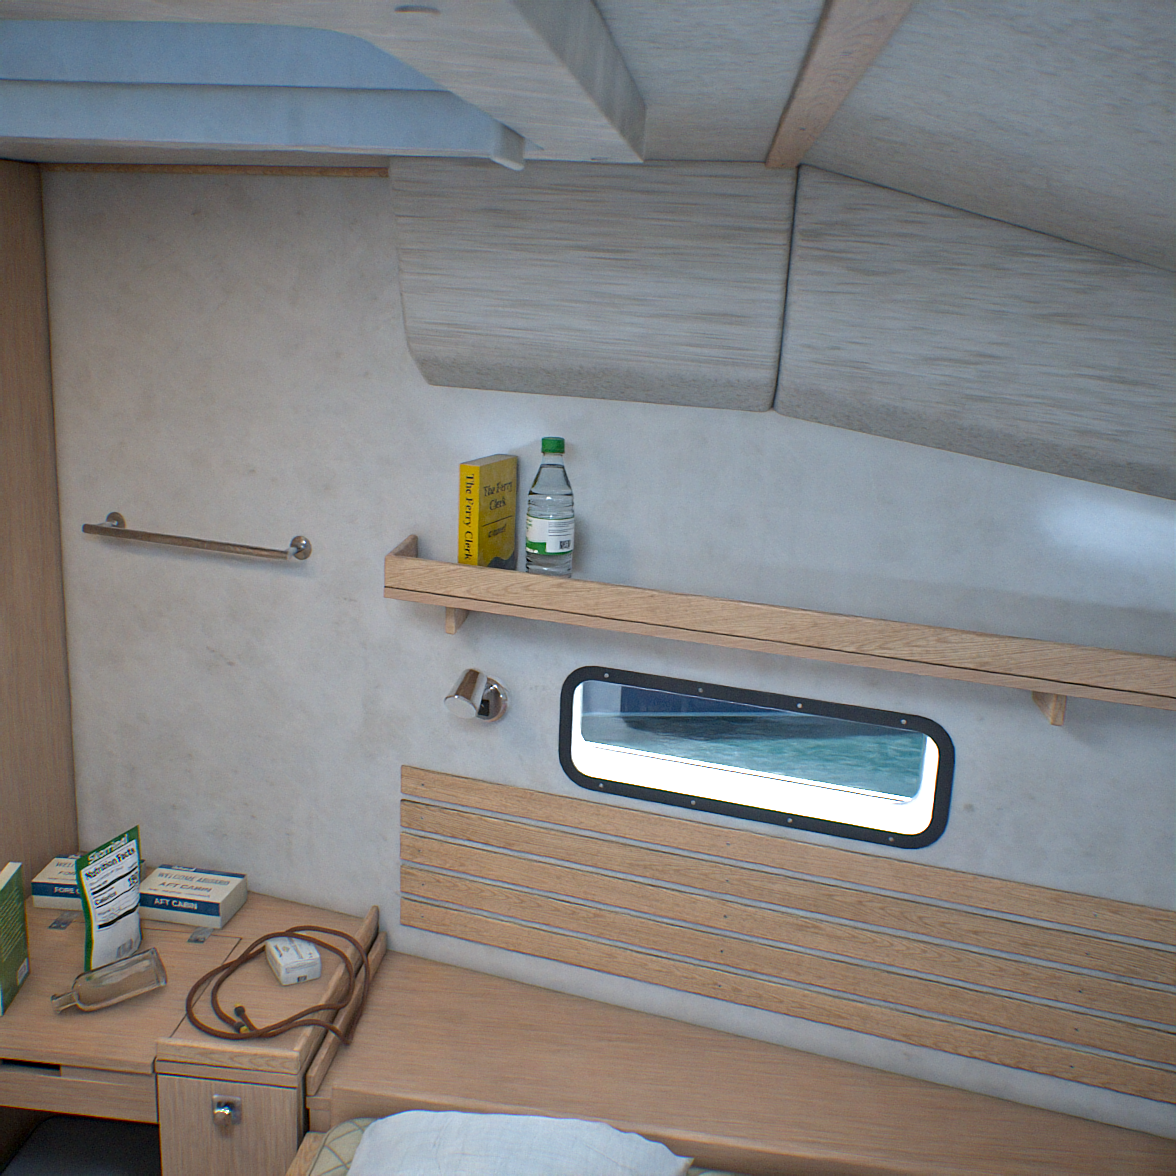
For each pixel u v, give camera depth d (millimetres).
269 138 917
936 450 1633
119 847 1932
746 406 1683
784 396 1617
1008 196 1118
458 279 1636
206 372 1990
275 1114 1712
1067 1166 1648
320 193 1858
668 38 654
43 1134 2076
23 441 2019
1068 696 1639
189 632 2108
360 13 389
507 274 1607
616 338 1609
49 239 2041
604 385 1711
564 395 1783
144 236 1978
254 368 1959
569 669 1879
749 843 1829
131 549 2114
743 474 1727
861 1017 1826
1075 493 1585
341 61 892
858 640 1567
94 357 2059
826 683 1748
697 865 1865
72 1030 1768
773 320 1521
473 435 1854
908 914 1769
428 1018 1913
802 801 1846
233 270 1935
